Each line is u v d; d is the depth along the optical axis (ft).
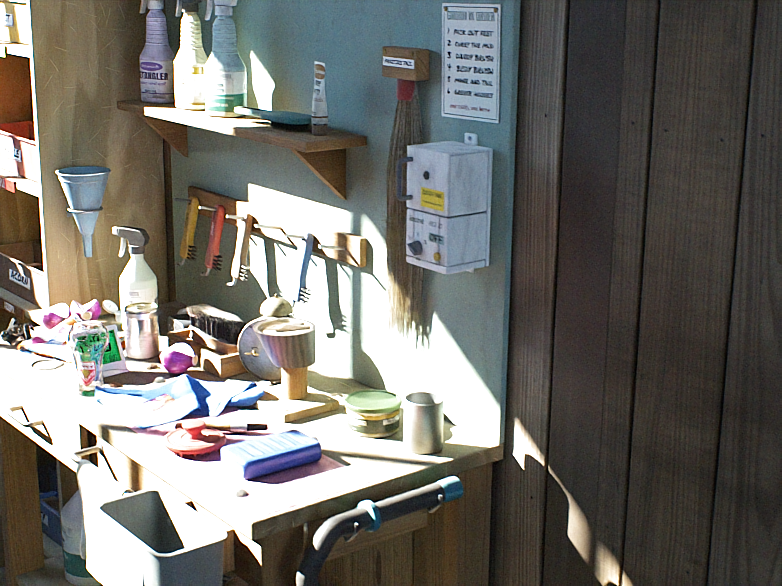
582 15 6.592
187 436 7.436
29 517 9.911
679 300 6.388
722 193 6.074
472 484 7.614
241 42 9.120
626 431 6.823
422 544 8.459
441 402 7.398
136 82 10.111
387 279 8.070
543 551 7.542
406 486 7.178
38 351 9.087
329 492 6.904
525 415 7.445
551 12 6.766
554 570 7.456
